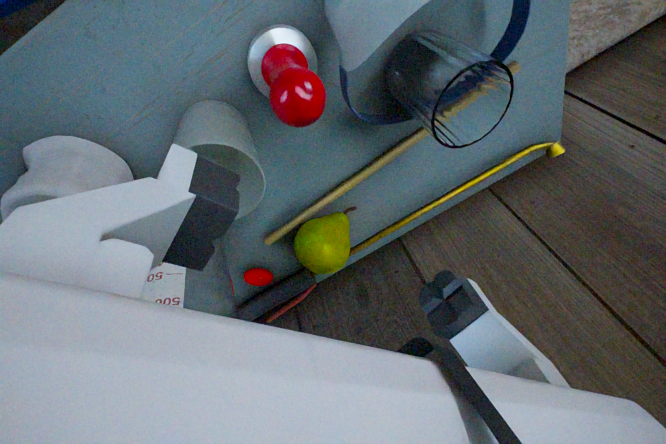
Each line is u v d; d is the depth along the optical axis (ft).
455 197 1.478
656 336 0.983
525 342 0.328
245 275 1.364
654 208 1.178
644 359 0.960
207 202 0.187
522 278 1.242
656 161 1.266
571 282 1.158
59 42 0.720
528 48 1.063
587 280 1.133
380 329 1.396
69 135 0.853
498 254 1.328
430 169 1.312
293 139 1.046
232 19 0.781
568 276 1.173
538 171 1.456
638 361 0.963
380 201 1.356
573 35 1.582
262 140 1.018
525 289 1.215
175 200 0.166
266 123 0.983
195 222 0.194
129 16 0.723
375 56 0.939
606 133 1.428
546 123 1.321
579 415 0.206
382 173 1.253
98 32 0.727
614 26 1.525
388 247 1.615
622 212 1.219
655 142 1.309
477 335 0.349
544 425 0.168
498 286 1.258
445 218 1.552
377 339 1.378
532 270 1.241
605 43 1.552
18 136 0.821
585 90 1.609
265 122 0.980
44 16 2.711
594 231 1.227
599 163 1.366
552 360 1.059
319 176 1.177
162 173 0.177
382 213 1.411
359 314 1.465
